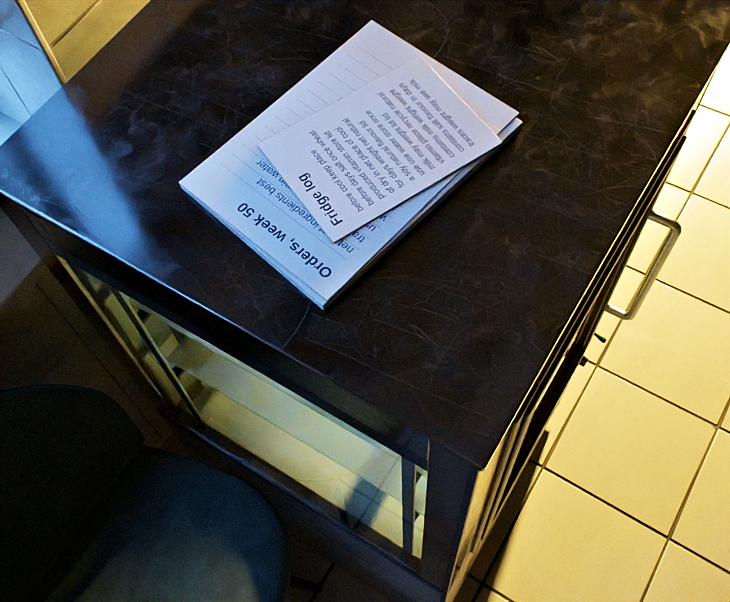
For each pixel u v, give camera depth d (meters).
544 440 1.937
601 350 2.042
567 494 1.876
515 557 1.815
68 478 1.364
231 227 0.813
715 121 2.367
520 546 1.826
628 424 1.949
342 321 0.770
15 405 1.203
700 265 2.147
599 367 2.023
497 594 1.781
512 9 0.954
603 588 1.779
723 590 1.771
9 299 1.233
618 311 1.348
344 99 0.879
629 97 0.885
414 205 0.814
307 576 1.811
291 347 0.759
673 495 1.867
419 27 0.947
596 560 1.806
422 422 0.719
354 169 0.834
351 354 0.753
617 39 0.925
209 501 1.404
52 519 1.380
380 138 0.852
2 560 1.317
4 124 1.383
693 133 2.351
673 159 0.978
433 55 0.926
